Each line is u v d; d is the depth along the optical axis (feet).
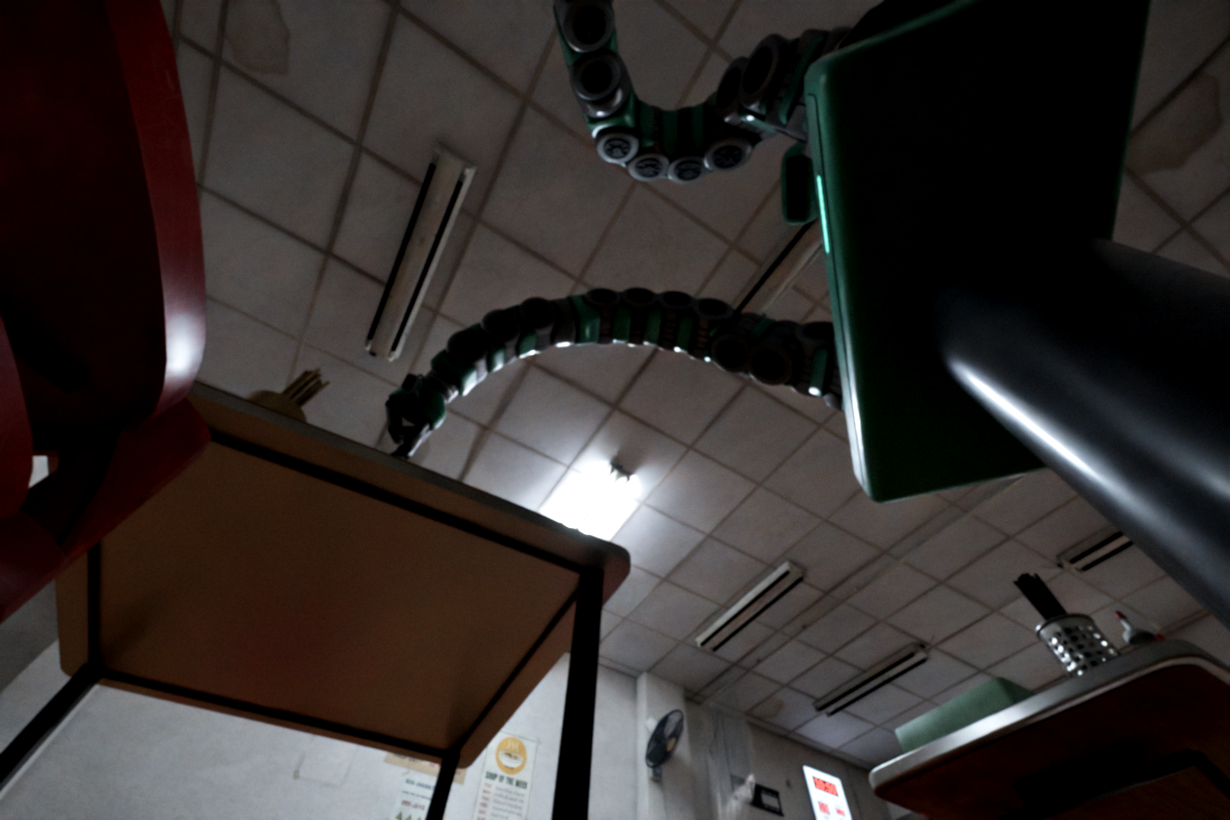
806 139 2.090
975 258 1.640
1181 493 0.975
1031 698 2.905
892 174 1.613
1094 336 1.206
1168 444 1.005
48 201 0.670
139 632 2.660
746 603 13.543
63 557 0.693
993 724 2.994
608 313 3.226
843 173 1.618
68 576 2.430
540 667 2.794
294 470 2.061
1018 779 3.234
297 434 1.963
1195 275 1.203
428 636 2.657
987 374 1.479
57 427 0.865
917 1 1.598
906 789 3.361
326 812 9.953
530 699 13.536
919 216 1.679
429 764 11.341
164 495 2.145
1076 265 1.374
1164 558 1.045
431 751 3.294
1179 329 1.085
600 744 13.712
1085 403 1.171
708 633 14.329
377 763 10.881
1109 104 1.511
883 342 1.922
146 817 8.762
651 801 12.905
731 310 3.258
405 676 2.858
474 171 8.008
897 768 3.310
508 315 3.008
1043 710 2.841
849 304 1.864
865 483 2.375
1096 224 1.687
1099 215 1.672
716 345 3.195
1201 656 2.536
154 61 0.590
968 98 1.505
